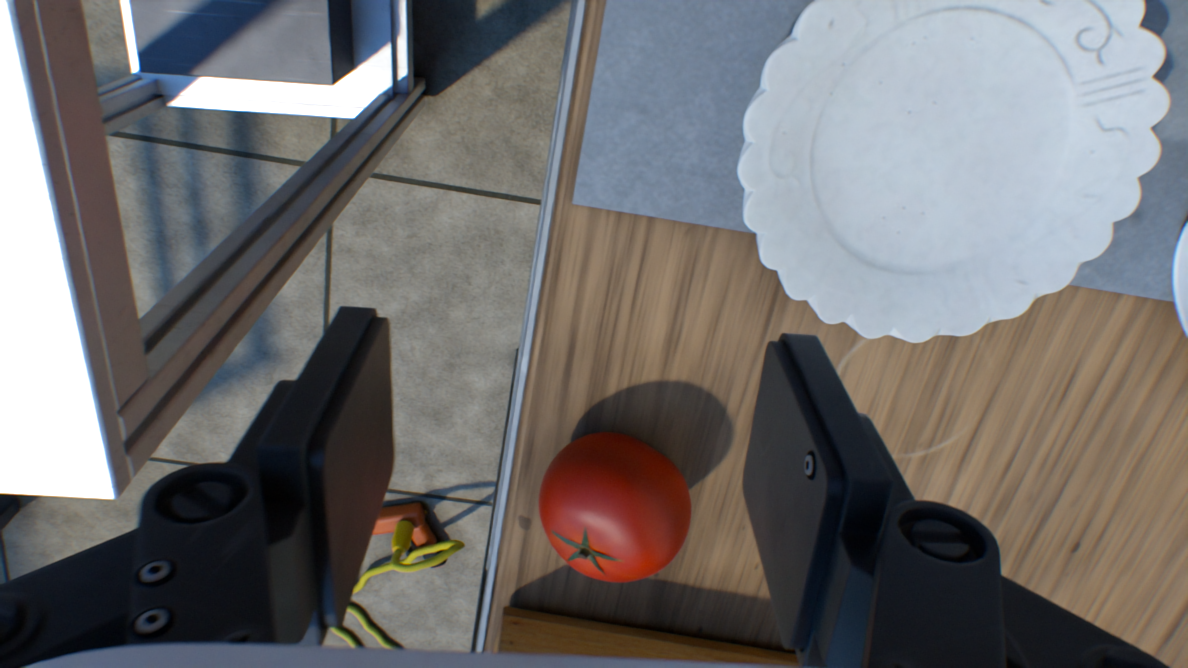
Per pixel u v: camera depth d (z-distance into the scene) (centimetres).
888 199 32.0
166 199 132.0
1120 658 8.4
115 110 101.1
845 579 9.8
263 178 130.6
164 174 130.2
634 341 36.2
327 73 99.3
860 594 9.7
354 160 84.7
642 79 31.1
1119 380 37.2
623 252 34.4
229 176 130.4
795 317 35.7
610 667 6.6
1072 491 39.9
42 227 35.8
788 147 30.4
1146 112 29.4
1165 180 32.9
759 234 31.5
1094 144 30.4
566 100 31.8
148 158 129.1
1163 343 36.4
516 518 40.3
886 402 37.6
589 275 34.8
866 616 9.7
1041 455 39.0
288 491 9.8
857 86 30.0
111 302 40.8
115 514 159.0
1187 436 38.6
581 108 31.8
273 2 95.8
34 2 33.6
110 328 40.8
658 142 32.1
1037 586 42.5
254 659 6.4
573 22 30.6
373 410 12.4
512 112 126.5
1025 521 40.6
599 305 35.4
